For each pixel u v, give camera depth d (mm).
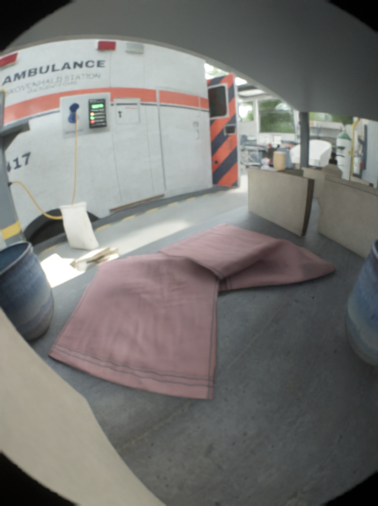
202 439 73
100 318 164
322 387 91
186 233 343
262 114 10214
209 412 90
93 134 1242
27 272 111
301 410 80
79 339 138
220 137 2193
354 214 229
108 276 213
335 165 402
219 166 2418
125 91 1230
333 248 264
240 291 197
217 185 2582
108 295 190
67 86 839
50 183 1143
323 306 162
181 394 101
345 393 79
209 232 334
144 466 52
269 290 194
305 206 276
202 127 2032
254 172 376
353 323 95
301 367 111
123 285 199
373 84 152
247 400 96
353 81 188
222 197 1944
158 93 1459
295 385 99
